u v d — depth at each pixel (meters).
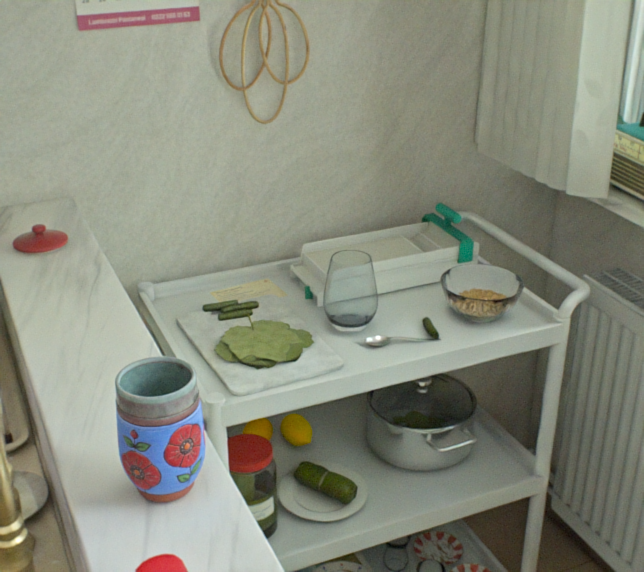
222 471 0.938
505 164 1.828
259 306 1.695
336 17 1.710
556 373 1.651
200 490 0.912
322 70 1.742
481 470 1.805
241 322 1.641
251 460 1.556
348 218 1.903
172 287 1.756
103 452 0.968
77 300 1.279
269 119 1.730
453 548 2.068
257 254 1.850
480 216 1.924
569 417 2.016
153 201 1.713
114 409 1.039
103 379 1.096
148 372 0.894
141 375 0.891
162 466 0.855
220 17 1.621
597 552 2.002
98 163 1.640
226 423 1.397
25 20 1.493
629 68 1.822
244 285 1.791
